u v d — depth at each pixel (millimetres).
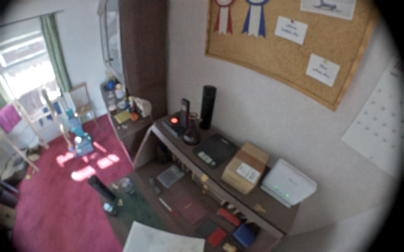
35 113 1178
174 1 535
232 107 592
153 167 795
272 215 317
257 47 371
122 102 1173
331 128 257
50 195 857
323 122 279
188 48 641
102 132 2022
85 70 1756
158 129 679
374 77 106
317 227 327
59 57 1159
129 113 1046
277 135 454
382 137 110
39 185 880
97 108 2320
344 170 227
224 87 581
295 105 354
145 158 788
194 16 506
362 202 155
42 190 851
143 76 747
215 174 482
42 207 688
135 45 600
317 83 256
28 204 610
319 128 297
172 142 620
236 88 534
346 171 220
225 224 510
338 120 231
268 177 390
